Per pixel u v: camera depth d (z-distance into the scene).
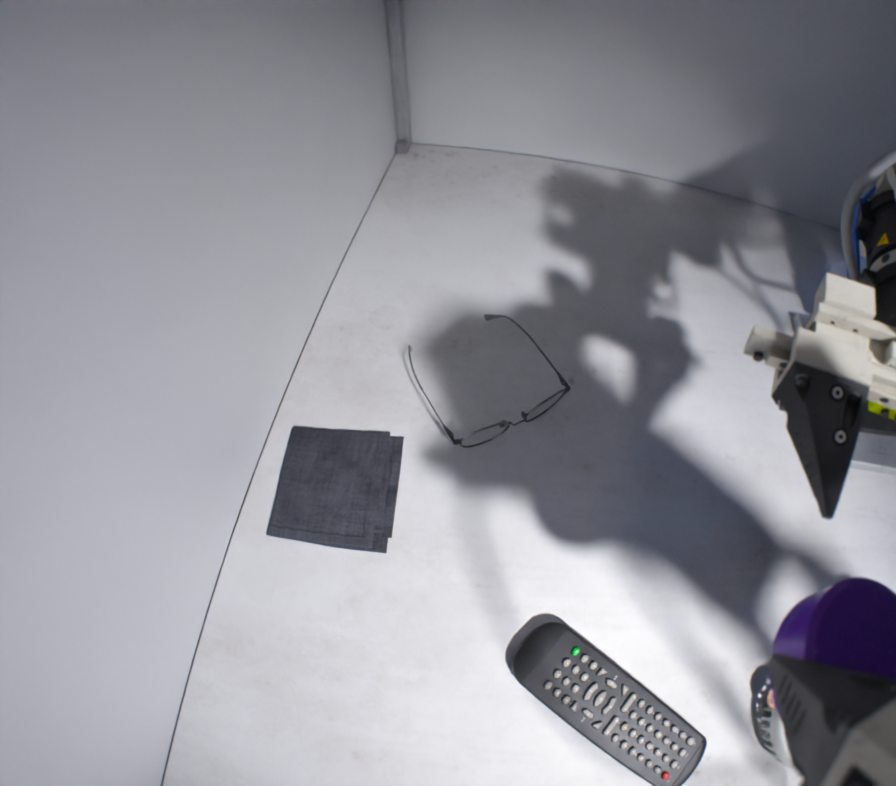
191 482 0.339
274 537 0.412
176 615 0.327
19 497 0.178
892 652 0.131
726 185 0.658
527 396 0.482
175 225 0.269
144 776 0.270
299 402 0.484
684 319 0.532
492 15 0.520
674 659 0.346
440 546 0.407
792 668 0.128
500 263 0.580
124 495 0.261
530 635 0.353
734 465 0.435
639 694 0.320
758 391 0.478
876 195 0.209
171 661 0.319
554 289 0.556
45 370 0.189
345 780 0.305
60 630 0.204
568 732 0.322
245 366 0.399
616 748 0.299
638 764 0.290
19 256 0.160
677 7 0.444
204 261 0.310
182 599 0.335
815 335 0.184
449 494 0.431
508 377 0.494
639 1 0.453
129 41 0.180
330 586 0.389
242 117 0.307
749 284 0.565
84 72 0.161
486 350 0.512
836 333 0.189
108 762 0.231
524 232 0.610
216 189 0.302
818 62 0.429
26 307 0.170
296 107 0.381
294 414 0.477
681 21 0.459
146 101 0.210
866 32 0.361
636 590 0.379
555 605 0.377
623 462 0.442
